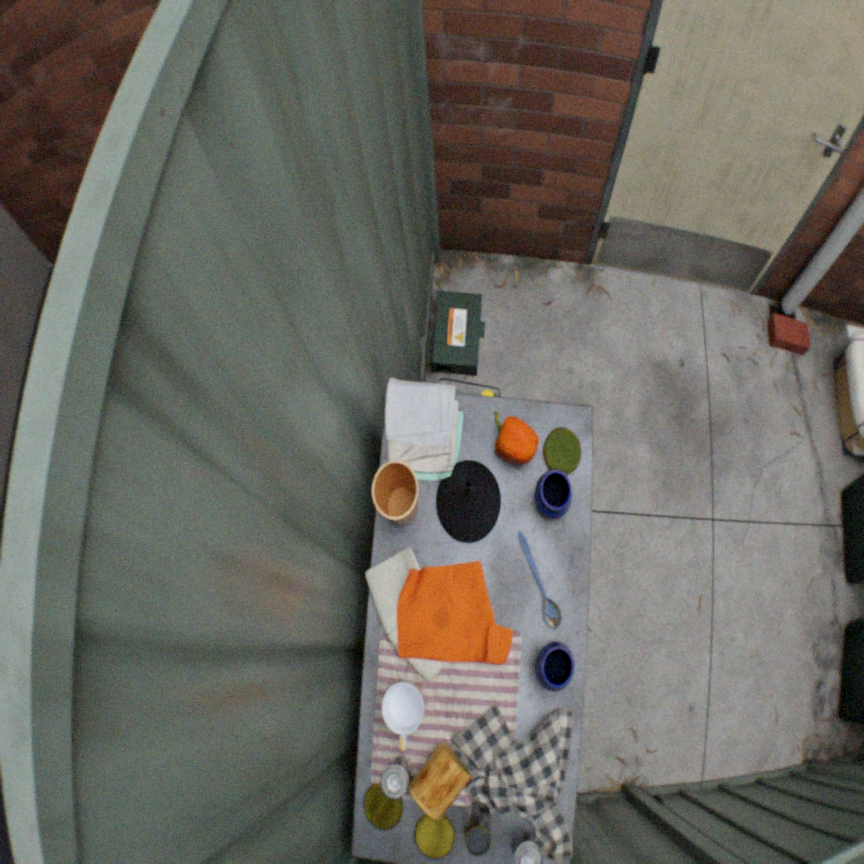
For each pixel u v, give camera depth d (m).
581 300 2.407
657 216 2.076
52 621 0.251
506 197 2.127
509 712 1.077
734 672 2.026
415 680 1.097
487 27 1.445
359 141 0.963
